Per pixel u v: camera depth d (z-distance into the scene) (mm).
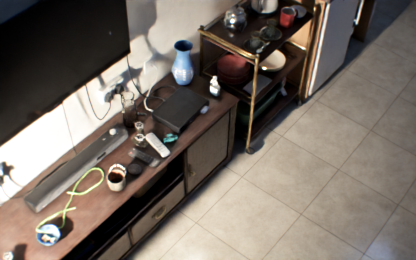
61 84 2424
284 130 3653
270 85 3285
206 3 3163
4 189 2551
